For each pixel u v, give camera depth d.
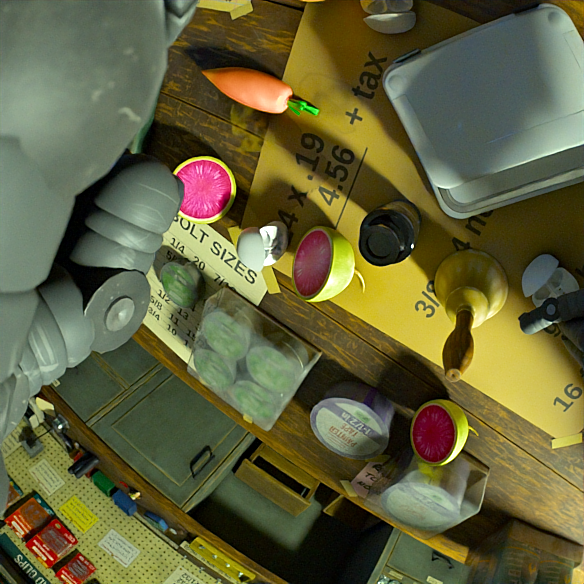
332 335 0.508
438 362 0.445
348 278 0.407
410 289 0.426
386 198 0.395
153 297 0.663
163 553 1.402
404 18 0.271
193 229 0.548
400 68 0.272
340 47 0.342
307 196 0.440
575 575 0.450
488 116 0.253
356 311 0.474
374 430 0.494
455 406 0.424
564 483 0.407
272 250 0.466
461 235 0.370
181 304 0.602
